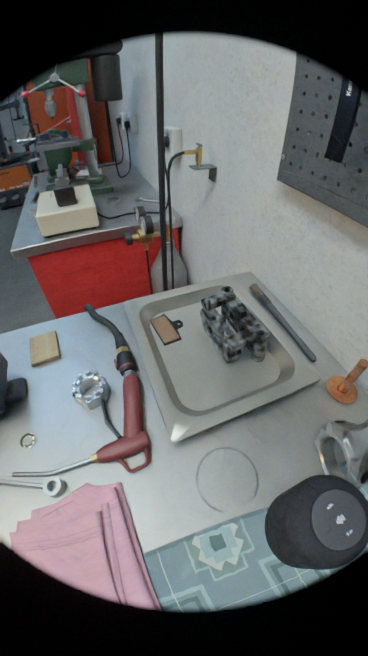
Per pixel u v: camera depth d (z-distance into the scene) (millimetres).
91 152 1045
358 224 324
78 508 251
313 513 180
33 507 262
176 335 446
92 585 193
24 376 390
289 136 360
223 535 252
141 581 207
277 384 366
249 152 491
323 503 185
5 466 292
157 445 323
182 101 683
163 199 492
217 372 398
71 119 1362
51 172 1278
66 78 793
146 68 857
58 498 272
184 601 203
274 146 423
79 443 321
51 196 886
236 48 404
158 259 901
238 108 475
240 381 387
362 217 295
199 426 312
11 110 3014
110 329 441
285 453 316
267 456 313
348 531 167
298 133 342
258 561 232
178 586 215
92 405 348
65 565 205
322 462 295
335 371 405
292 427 340
